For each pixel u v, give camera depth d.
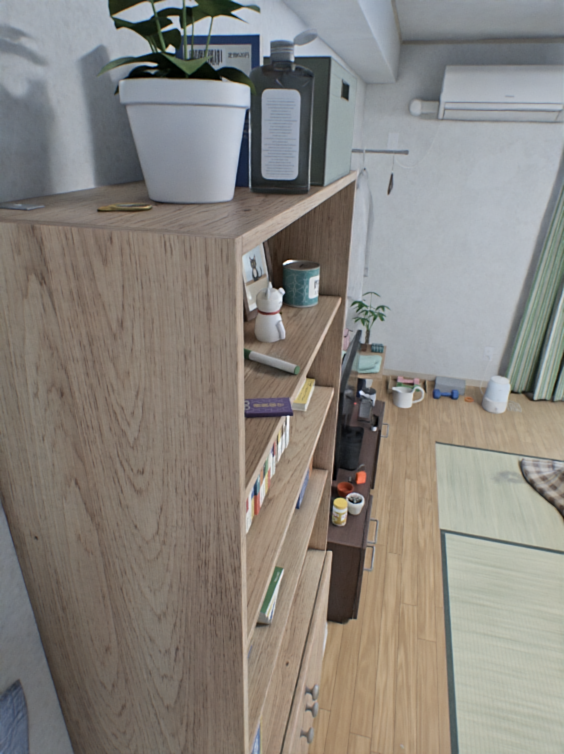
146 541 0.522
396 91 3.372
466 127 3.362
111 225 0.397
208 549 0.504
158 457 0.468
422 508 2.753
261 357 0.809
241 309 0.394
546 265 3.465
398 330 4.076
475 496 2.855
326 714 1.766
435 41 3.194
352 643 2.015
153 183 0.517
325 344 1.229
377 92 3.401
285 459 0.987
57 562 0.574
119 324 0.415
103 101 0.641
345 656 1.964
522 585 2.295
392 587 2.268
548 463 3.070
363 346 3.578
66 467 0.503
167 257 0.379
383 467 3.083
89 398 0.457
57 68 0.554
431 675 1.903
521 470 3.088
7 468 0.526
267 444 0.607
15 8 0.489
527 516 2.714
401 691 1.846
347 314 4.123
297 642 1.243
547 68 2.968
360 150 2.881
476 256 3.692
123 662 0.629
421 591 2.252
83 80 0.598
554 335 3.642
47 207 0.476
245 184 0.688
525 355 3.821
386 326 4.086
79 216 0.433
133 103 0.476
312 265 1.086
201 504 0.480
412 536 2.559
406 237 3.754
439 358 4.093
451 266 3.765
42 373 0.458
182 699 0.633
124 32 0.666
